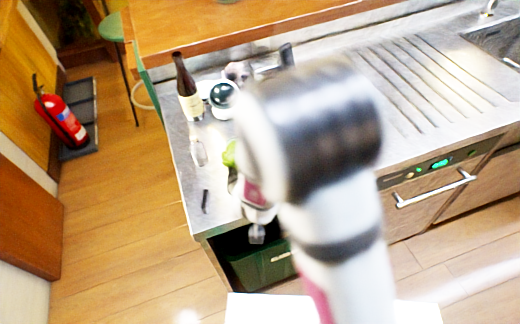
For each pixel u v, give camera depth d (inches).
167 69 38.34
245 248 59.74
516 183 56.60
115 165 80.18
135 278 61.47
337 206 6.04
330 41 43.18
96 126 88.85
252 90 5.77
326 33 42.50
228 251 44.24
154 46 34.67
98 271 62.91
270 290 58.26
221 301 57.65
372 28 43.99
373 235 6.47
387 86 38.52
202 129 36.19
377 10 42.52
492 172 47.01
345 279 6.68
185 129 36.39
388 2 39.34
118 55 70.82
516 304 54.12
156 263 63.09
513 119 33.70
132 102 81.83
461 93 36.80
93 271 62.98
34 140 73.23
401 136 33.36
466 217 64.46
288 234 7.49
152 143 84.09
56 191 75.98
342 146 5.56
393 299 7.49
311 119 5.38
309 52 43.38
